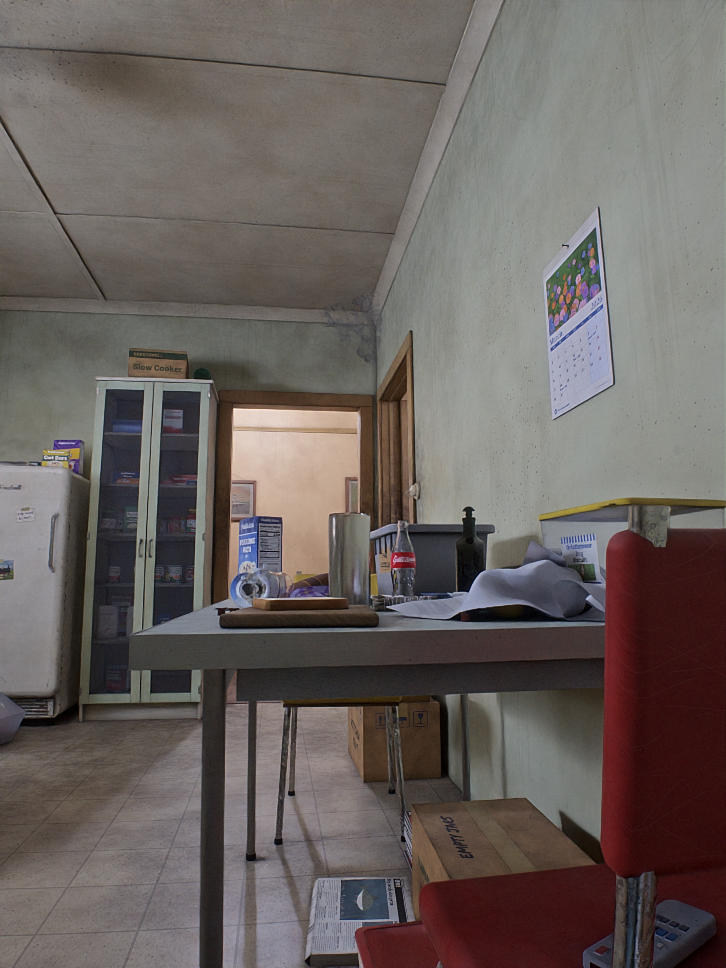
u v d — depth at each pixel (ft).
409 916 3.891
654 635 1.027
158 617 11.770
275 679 2.200
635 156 3.986
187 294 13.697
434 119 8.438
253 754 5.810
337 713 12.157
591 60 4.550
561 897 2.077
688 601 1.039
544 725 5.269
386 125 8.572
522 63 5.904
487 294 6.922
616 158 4.221
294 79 7.727
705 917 1.798
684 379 3.501
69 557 11.453
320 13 6.770
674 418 3.591
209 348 14.270
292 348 14.555
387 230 11.248
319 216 10.787
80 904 4.793
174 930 4.453
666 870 1.024
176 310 14.222
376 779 7.943
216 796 2.103
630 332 4.060
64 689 11.180
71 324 13.900
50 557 10.886
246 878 5.299
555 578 2.628
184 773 8.296
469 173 7.617
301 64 7.490
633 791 1.019
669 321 3.641
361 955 3.077
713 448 3.254
